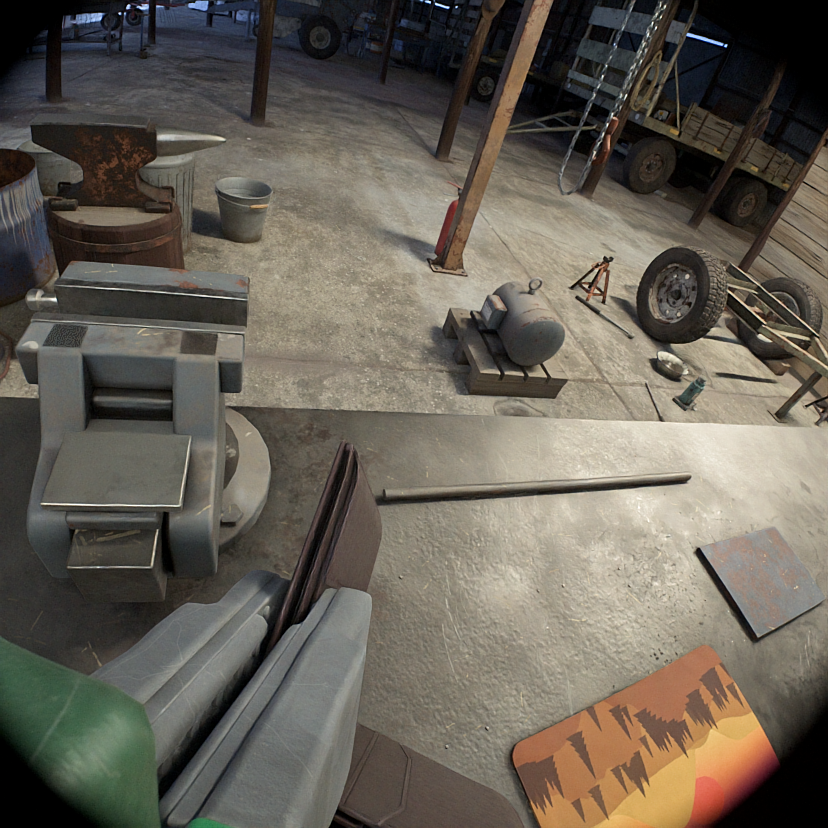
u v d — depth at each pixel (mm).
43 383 230
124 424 253
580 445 513
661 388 2299
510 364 1848
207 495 252
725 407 2339
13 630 244
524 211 3922
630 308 2953
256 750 53
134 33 7257
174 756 60
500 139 2132
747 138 4805
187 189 1876
